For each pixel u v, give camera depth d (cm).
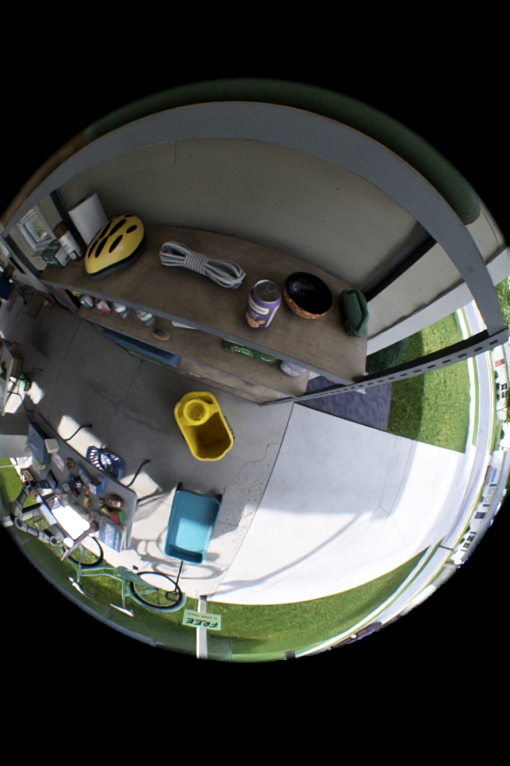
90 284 40.6
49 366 146.9
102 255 33.2
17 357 117.4
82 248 43.6
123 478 139.3
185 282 44.3
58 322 161.4
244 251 49.4
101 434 145.9
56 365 149.9
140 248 42.9
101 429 147.2
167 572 110.6
